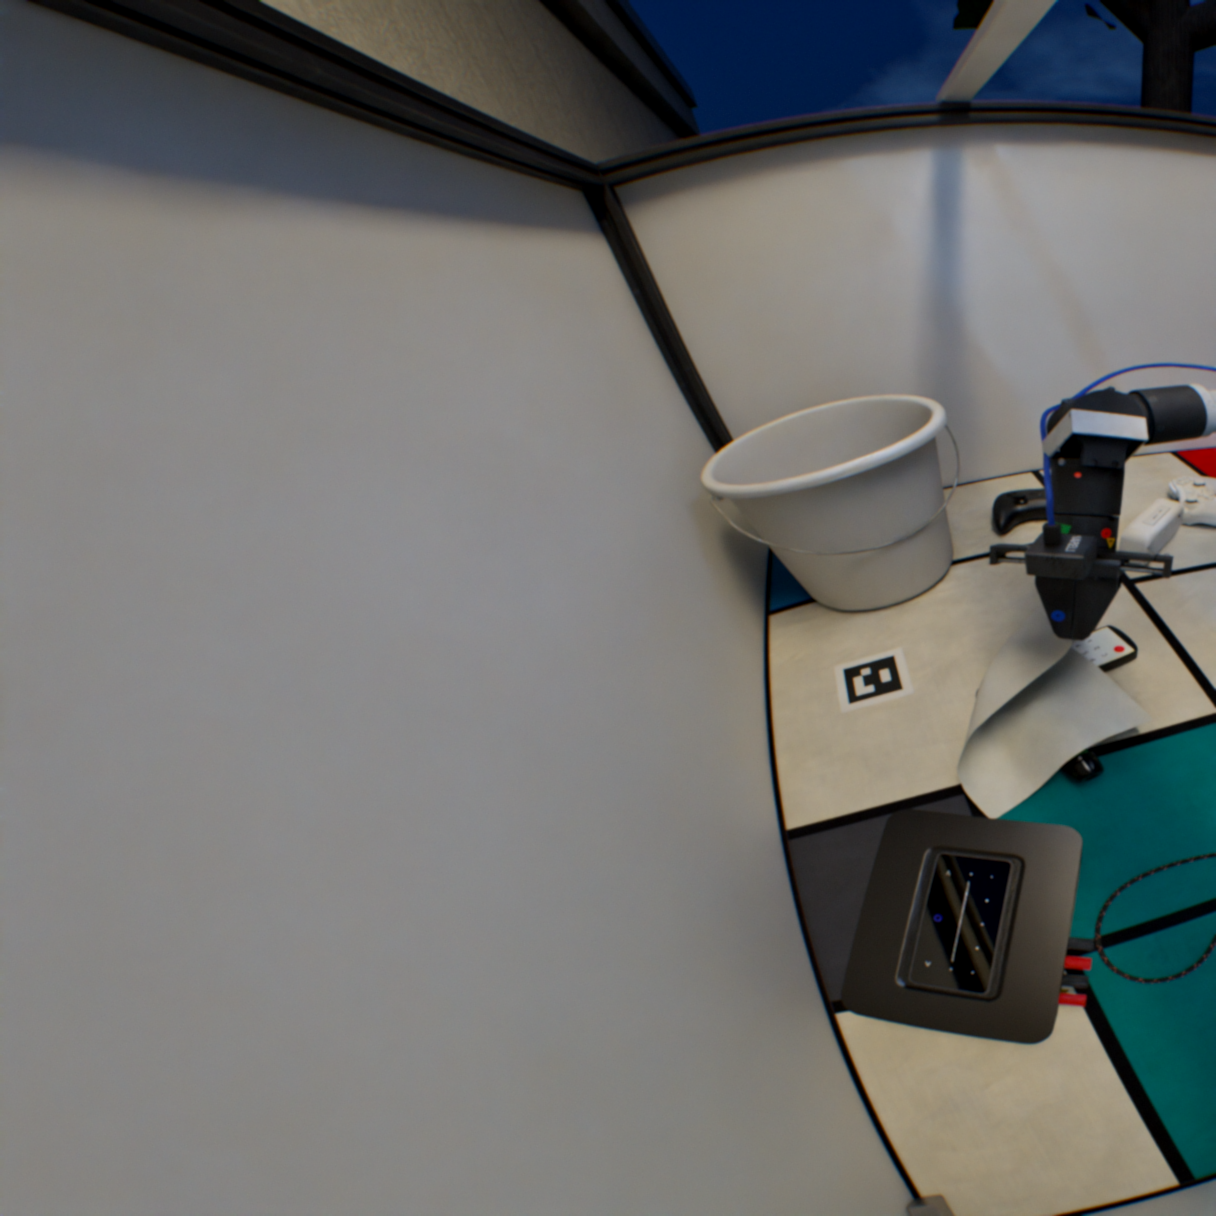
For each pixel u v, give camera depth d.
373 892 0.087
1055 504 0.386
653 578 0.402
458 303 0.118
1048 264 0.519
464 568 0.172
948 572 0.731
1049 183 0.383
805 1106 0.275
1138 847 0.496
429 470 0.136
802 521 0.498
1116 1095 0.357
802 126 0.215
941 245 0.448
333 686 0.090
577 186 0.169
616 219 0.232
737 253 0.356
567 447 0.268
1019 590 0.703
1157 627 0.659
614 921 0.223
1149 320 0.655
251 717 0.057
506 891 0.157
